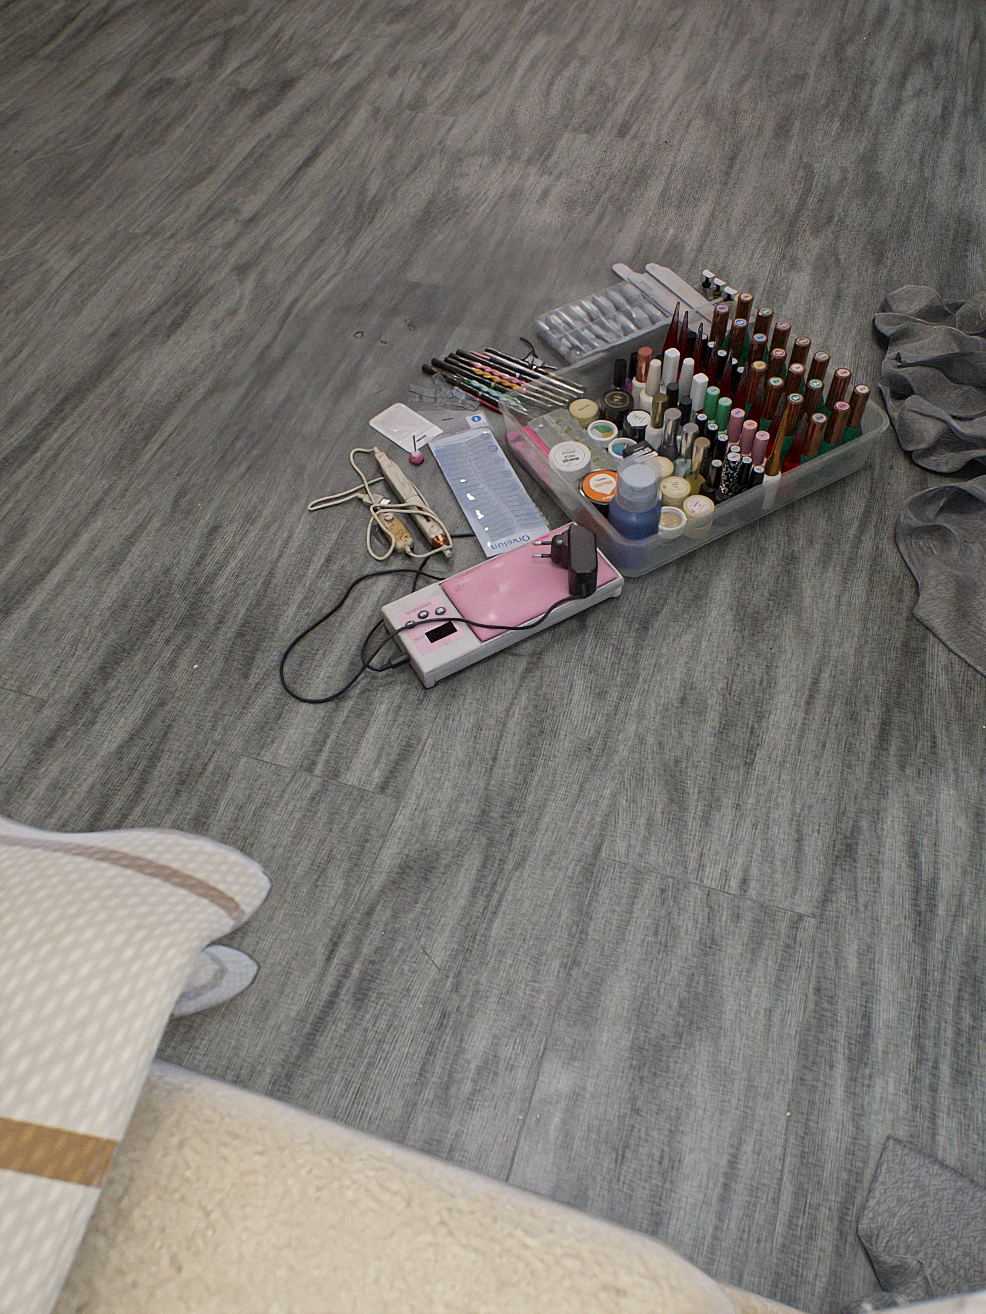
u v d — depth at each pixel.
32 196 1.550
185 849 0.434
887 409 1.182
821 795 0.905
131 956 0.356
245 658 1.017
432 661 0.967
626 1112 0.755
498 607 0.998
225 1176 0.349
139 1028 0.341
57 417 1.245
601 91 1.691
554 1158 0.738
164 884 0.399
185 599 1.065
